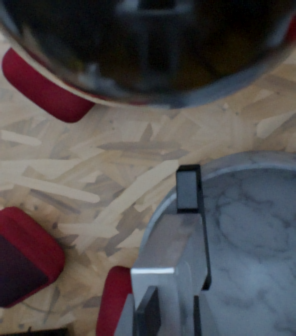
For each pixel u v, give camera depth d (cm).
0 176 46.0
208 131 42.7
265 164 35.9
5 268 44.9
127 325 27.4
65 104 39.9
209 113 42.2
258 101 41.5
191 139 43.1
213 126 42.5
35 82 39.2
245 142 42.7
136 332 27.2
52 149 44.6
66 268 48.5
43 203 46.5
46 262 44.4
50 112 40.4
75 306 49.8
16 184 46.1
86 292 49.2
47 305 50.1
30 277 44.8
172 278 27.4
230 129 42.4
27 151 44.9
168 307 27.8
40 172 45.5
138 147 43.8
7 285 45.7
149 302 26.6
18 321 51.0
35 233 44.8
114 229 46.6
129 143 43.7
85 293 49.2
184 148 43.4
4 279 45.5
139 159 44.1
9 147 44.9
